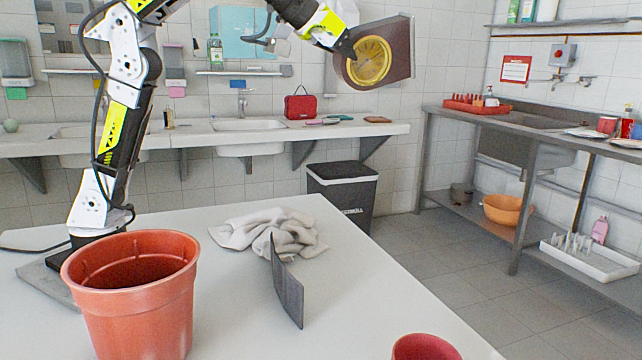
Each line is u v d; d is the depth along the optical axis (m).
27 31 1.939
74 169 2.203
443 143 3.245
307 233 0.843
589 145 1.861
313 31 0.603
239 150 2.126
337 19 0.558
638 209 2.252
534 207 2.889
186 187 2.489
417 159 3.183
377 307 0.686
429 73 2.981
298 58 2.534
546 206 2.797
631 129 1.980
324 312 0.667
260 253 0.828
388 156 3.057
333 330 0.625
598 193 2.452
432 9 2.827
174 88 2.169
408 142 3.095
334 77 2.641
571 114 2.547
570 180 2.613
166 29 2.181
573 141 1.935
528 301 2.159
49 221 2.230
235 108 2.466
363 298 0.709
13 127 1.834
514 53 2.922
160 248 0.595
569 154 2.381
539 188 2.835
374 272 0.794
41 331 0.599
